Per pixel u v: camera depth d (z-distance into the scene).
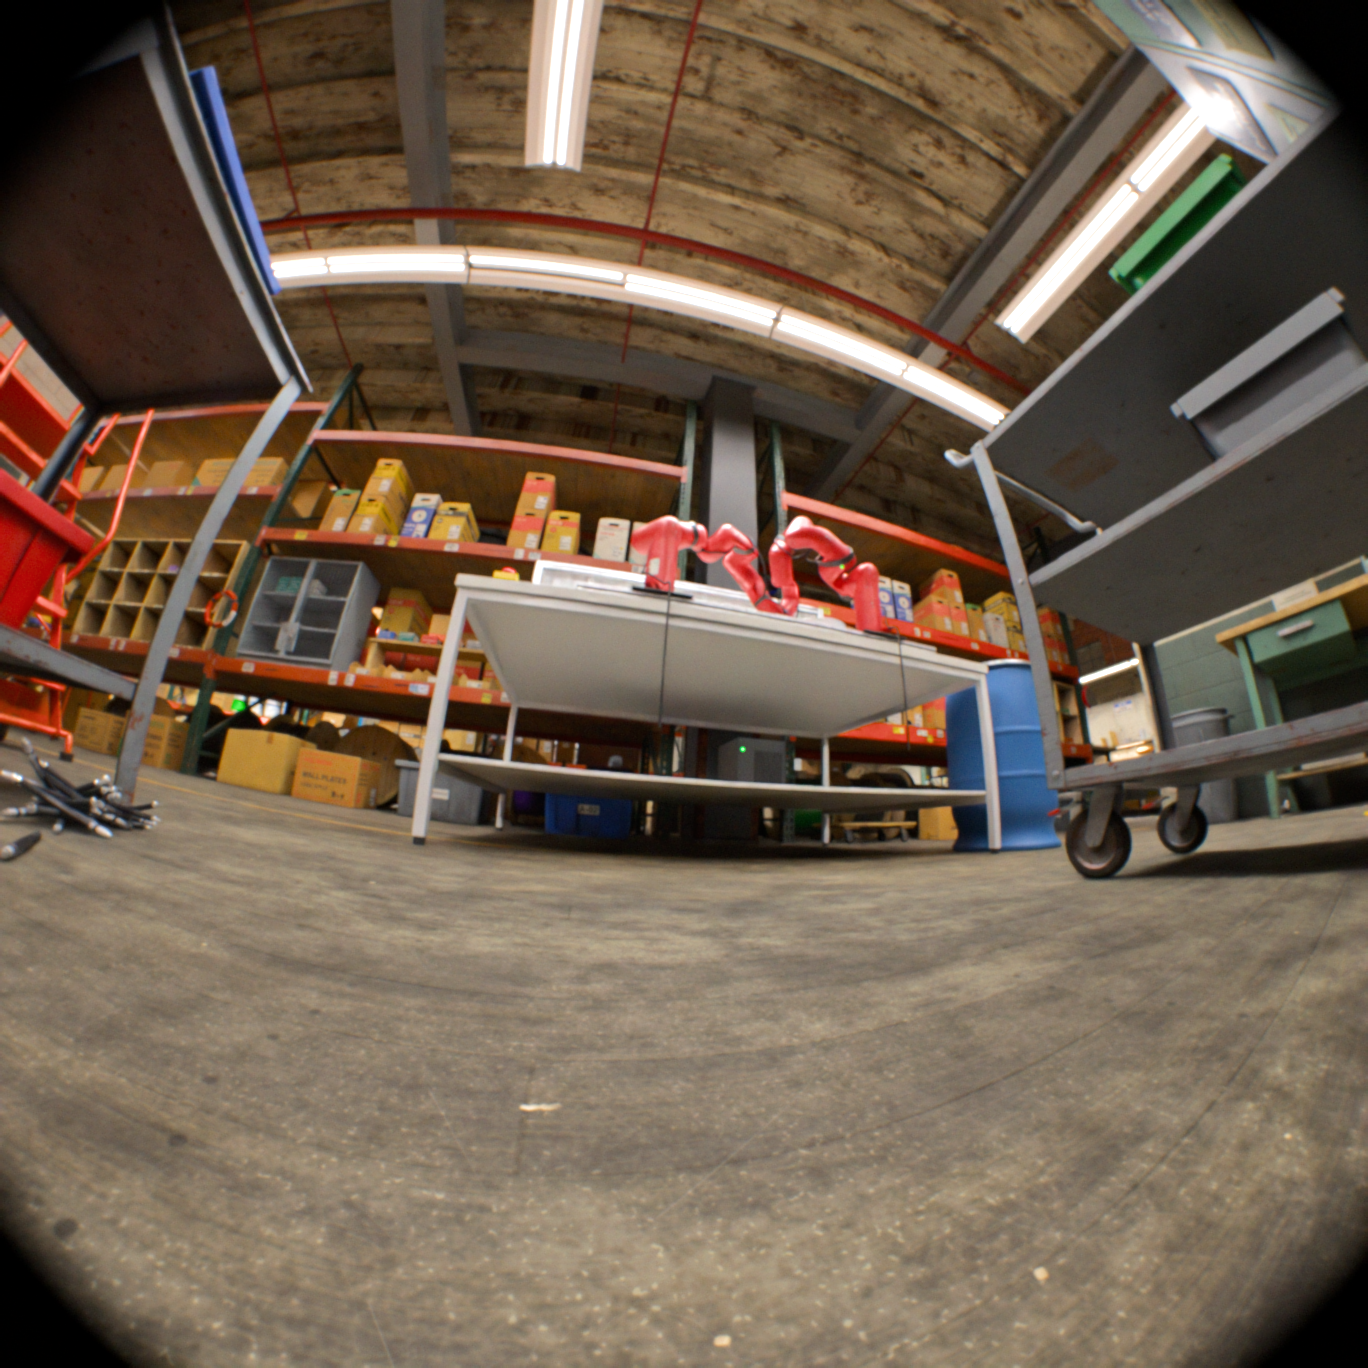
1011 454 0.820
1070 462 0.795
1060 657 3.978
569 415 4.839
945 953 0.306
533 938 0.335
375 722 9.918
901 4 0.861
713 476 3.362
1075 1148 0.074
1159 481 0.757
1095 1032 0.137
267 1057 0.096
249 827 0.611
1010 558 0.763
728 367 4.165
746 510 3.344
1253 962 0.141
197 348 0.450
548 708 2.265
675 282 2.591
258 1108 0.072
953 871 0.903
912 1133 0.102
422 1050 0.137
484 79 1.330
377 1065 0.117
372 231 2.233
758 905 0.566
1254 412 0.325
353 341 3.237
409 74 1.067
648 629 1.347
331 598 2.408
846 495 5.773
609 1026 0.191
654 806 3.554
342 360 3.615
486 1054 0.146
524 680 1.901
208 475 2.260
